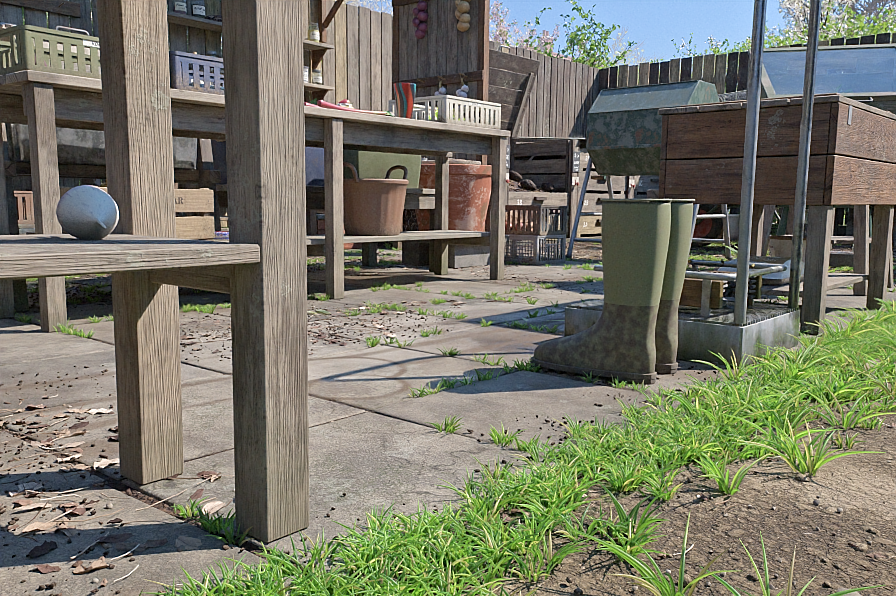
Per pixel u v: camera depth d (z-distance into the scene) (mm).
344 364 1758
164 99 983
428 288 3174
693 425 1256
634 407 1417
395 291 3151
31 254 636
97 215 811
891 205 2700
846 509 971
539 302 2856
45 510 935
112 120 971
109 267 682
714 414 1284
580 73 8896
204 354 1851
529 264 4511
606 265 1594
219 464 1092
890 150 2571
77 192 818
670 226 1631
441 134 3312
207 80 2465
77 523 898
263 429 826
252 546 850
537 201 6601
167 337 1015
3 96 2288
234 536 874
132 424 1010
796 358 1768
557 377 1645
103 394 1472
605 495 997
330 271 2876
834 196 2159
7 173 2440
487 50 5058
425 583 732
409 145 3173
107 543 842
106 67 968
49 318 2123
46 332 2132
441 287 3316
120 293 999
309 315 2482
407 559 780
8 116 2302
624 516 887
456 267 4230
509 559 790
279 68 796
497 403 1431
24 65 2074
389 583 719
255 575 733
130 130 954
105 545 836
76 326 2235
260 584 725
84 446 1169
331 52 6162
